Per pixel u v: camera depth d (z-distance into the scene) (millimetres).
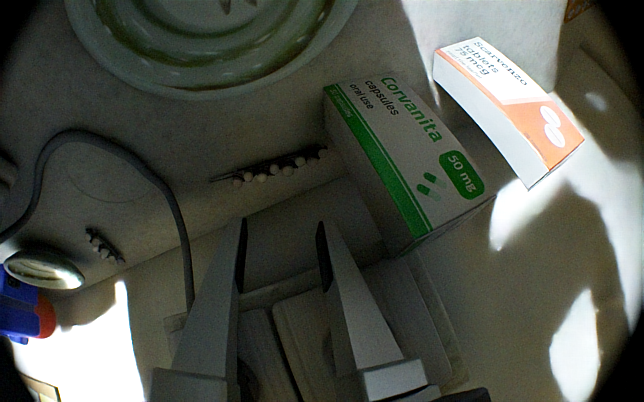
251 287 182
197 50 66
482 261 155
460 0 82
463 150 90
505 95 87
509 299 135
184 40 61
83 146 78
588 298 105
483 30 102
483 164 190
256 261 191
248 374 110
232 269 78
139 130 91
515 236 155
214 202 169
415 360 56
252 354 109
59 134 60
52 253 111
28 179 65
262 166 153
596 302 99
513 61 135
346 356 65
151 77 58
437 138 94
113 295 199
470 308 142
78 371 154
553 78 176
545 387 88
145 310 186
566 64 154
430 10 87
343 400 60
